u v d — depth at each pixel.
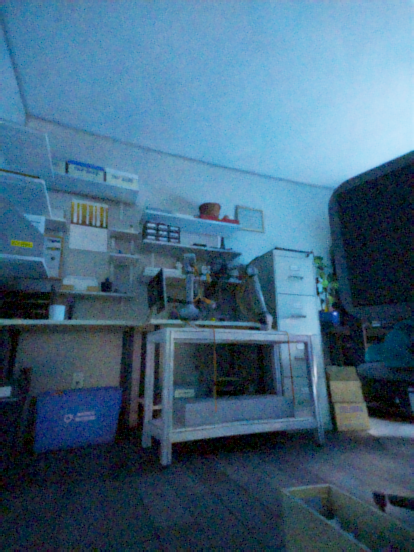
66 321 2.068
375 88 2.538
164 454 1.514
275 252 2.508
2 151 2.036
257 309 2.660
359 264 0.917
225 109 2.632
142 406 2.479
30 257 1.714
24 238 1.743
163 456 1.511
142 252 2.835
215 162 3.270
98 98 2.548
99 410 2.036
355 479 1.441
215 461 1.613
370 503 1.225
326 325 3.160
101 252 2.706
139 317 2.705
